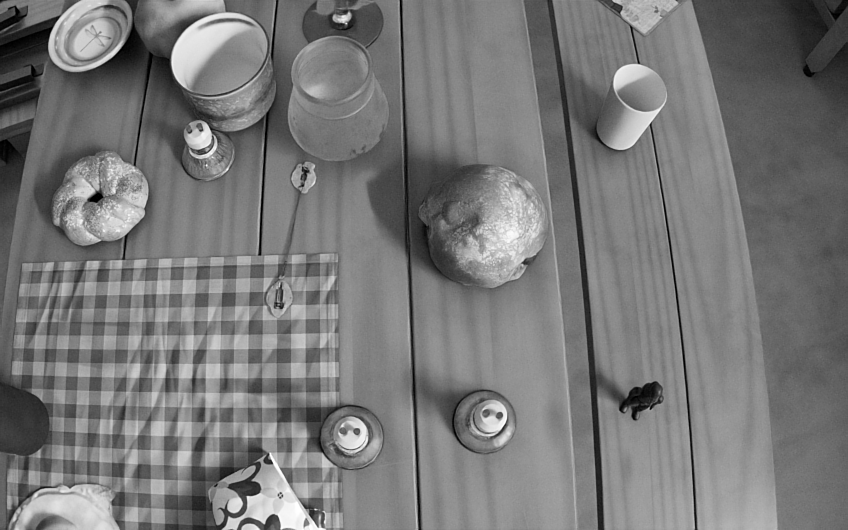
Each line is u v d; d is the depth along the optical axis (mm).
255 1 667
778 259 1438
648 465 830
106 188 569
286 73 640
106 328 553
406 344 563
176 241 582
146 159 606
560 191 1463
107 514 501
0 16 1254
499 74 649
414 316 571
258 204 597
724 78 1586
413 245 590
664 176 960
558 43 1025
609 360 872
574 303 1386
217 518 486
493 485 530
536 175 616
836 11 1419
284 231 589
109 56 615
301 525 488
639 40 1035
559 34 1030
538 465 536
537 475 534
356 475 528
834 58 1639
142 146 610
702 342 884
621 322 889
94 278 567
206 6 599
